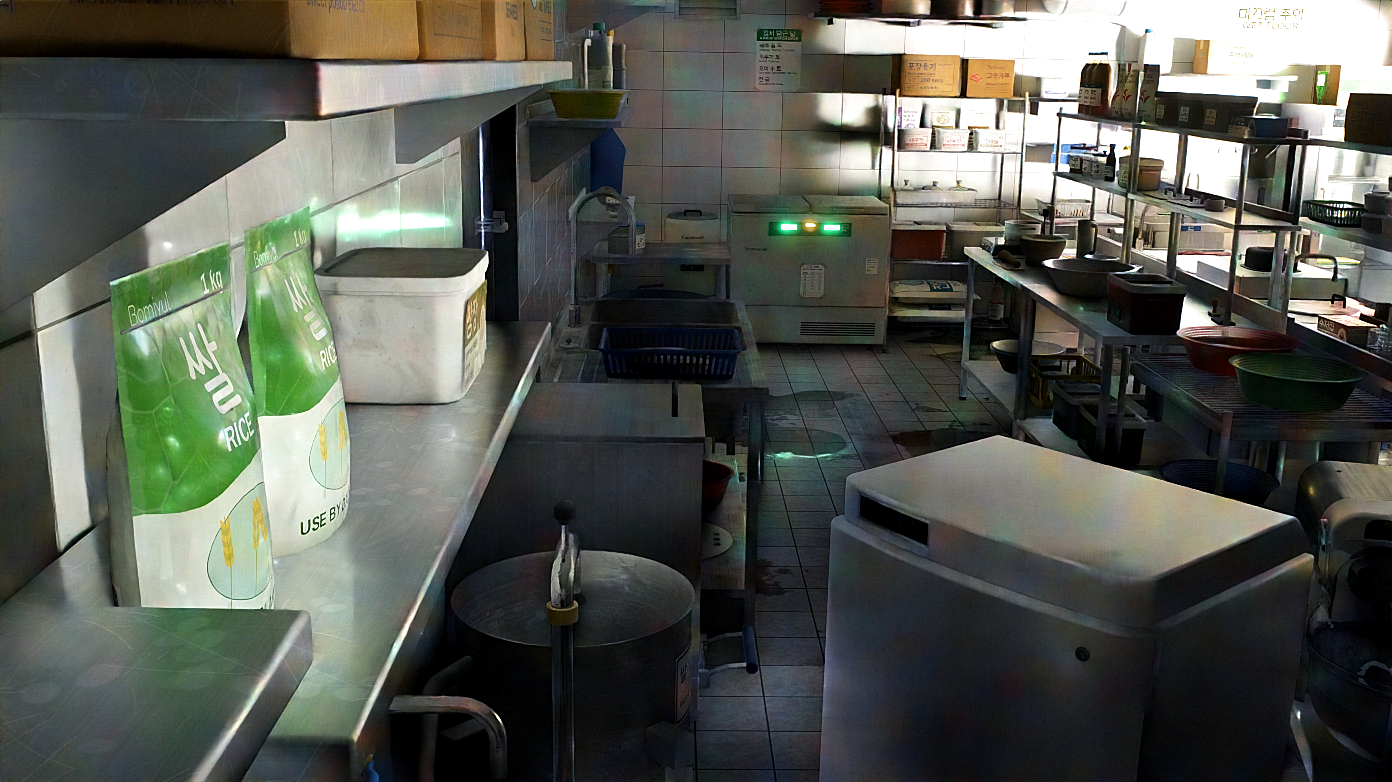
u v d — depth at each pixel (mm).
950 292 8638
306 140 1530
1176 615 2273
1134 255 6469
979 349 8596
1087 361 6526
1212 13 8700
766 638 4219
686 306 5348
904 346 8648
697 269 8372
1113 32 8721
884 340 8623
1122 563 2259
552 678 1889
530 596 2280
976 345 8719
